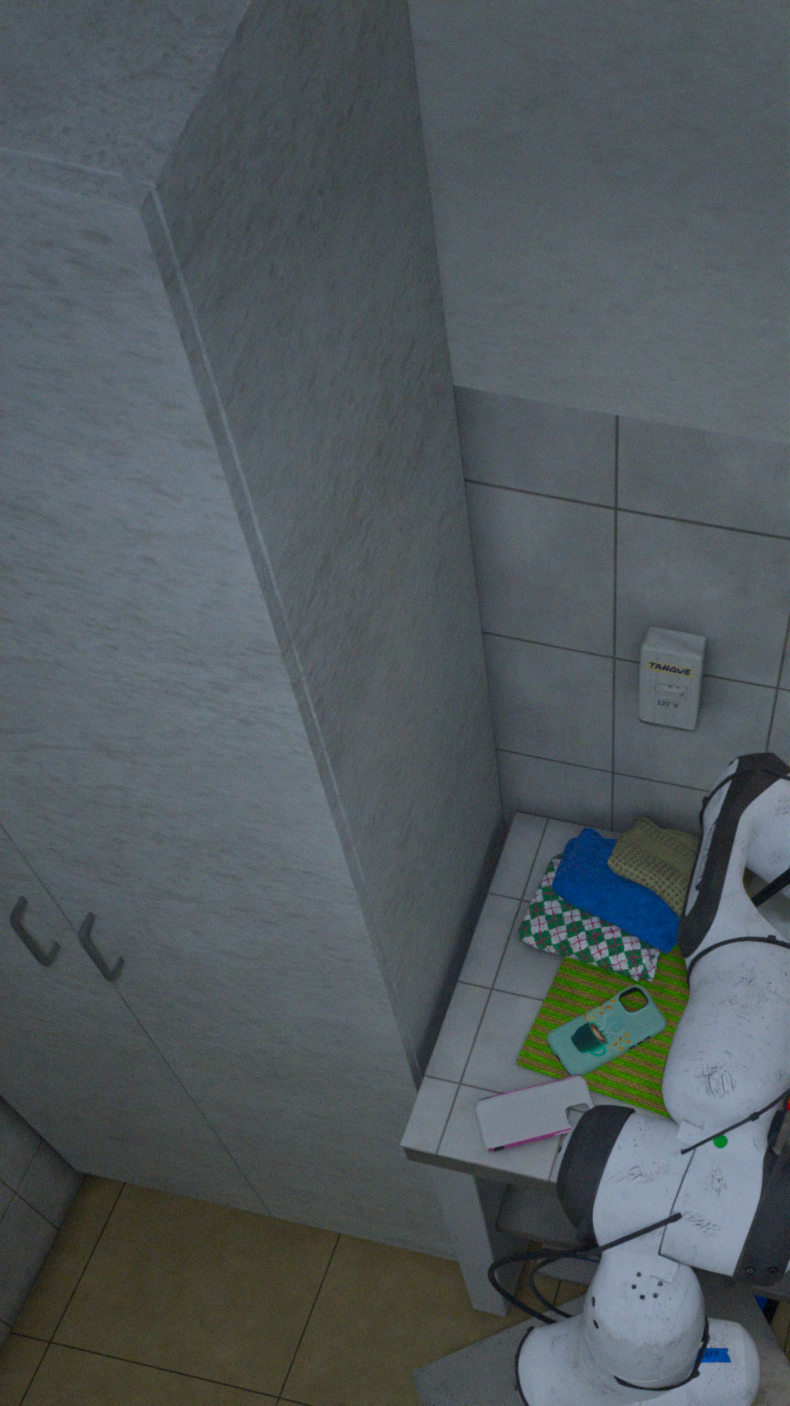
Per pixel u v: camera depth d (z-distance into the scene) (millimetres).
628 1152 1019
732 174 1068
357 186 1001
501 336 1232
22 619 1078
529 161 1100
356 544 1126
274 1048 1730
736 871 1121
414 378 1182
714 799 1199
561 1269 2463
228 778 1197
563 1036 1670
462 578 1437
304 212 928
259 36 835
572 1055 1658
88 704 1155
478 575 1485
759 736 1593
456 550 1396
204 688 1091
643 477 1318
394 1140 1926
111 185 755
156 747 1184
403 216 1093
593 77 1039
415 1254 2489
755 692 1531
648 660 1484
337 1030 1627
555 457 1325
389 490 1175
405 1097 1766
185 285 801
